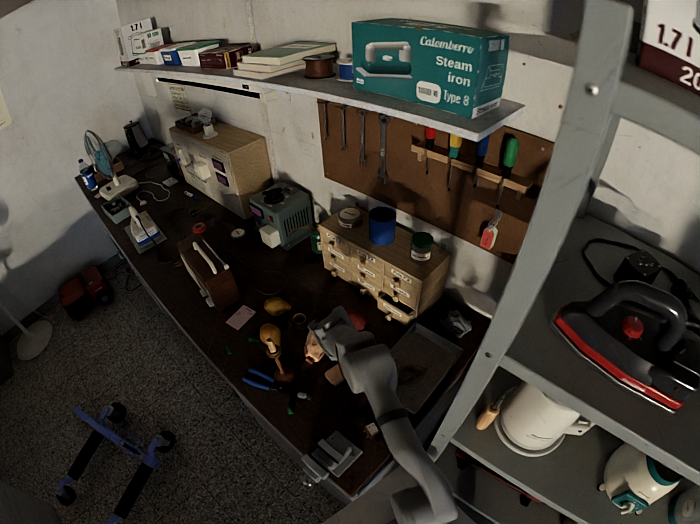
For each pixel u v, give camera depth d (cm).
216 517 135.4
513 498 88.1
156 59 126.3
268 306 108.8
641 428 33.6
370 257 104.8
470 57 49.9
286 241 136.8
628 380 36.7
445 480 39.5
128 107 214.3
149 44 131.2
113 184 179.1
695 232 50.6
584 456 62.1
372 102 63.7
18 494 100.7
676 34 20.1
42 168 184.7
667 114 17.0
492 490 91.0
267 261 132.0
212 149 134.5
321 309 114.6
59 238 217.0
